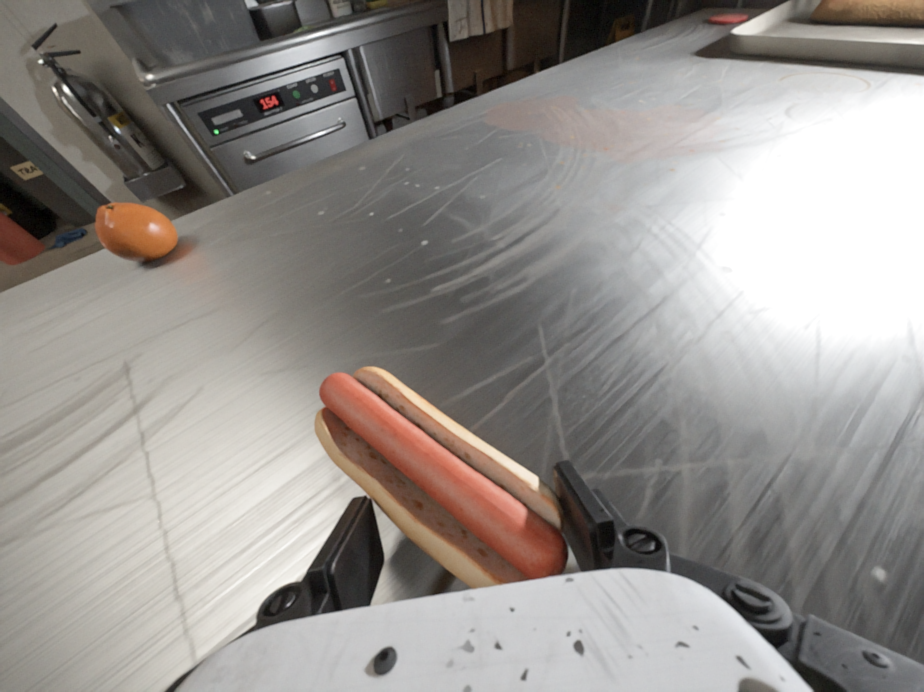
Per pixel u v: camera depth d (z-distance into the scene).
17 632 0.134
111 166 1.387
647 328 0.192
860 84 0.371
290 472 0.164
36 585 0.144
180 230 0.347
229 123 1.081
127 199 1.480
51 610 0.137
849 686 0.050
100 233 0.279
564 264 0.236
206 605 0.132
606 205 0.277
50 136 1.238
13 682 0.123
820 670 0.053
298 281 0.263
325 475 0.160
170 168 1.372
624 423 0.158
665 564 0.071
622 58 0.546
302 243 0.299
